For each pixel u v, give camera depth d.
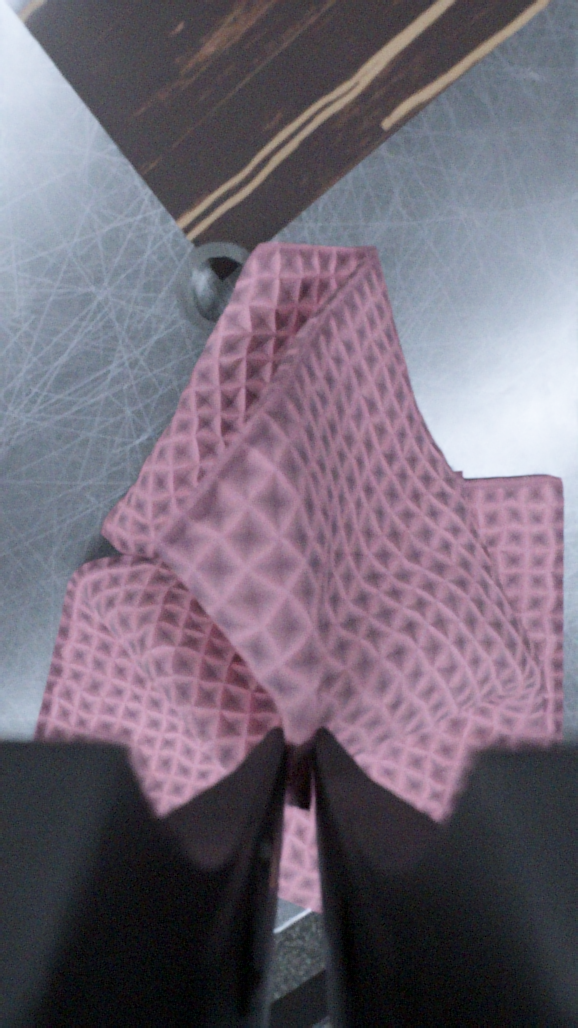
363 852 0.062
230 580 0.114
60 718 0.229
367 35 0.185
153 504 0.195
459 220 0.195
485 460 0.211
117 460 0.215
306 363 0.137
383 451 0.170
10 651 0.231
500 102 0.188
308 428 0.131
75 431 0.213
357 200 0.195
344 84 0.188
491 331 0.202
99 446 0.214
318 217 0.197
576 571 0.218
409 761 0.213
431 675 0.155
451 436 0.209
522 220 0.195
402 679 0.149
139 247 0.200
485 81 0.187
